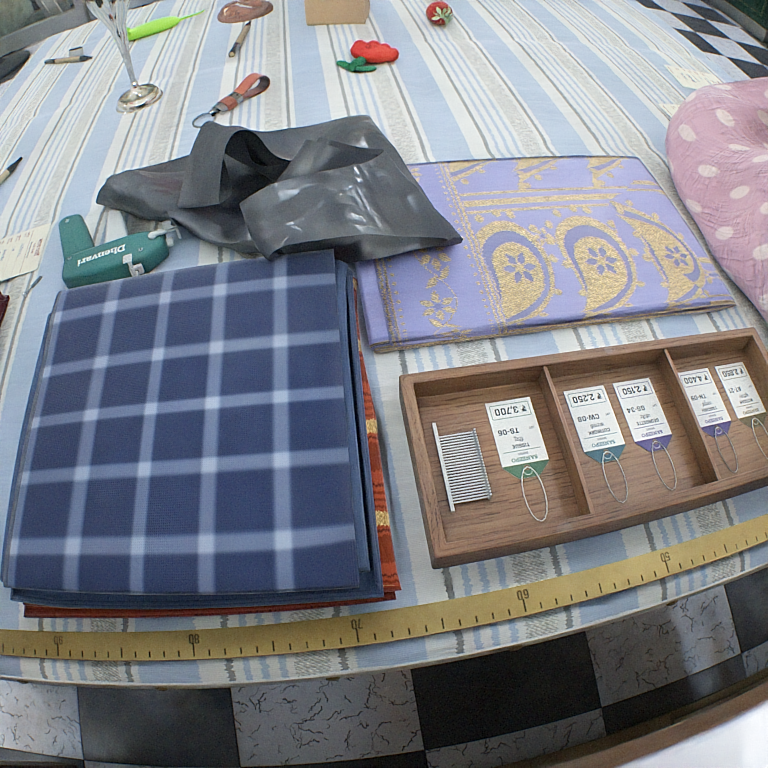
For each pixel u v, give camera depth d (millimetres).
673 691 662
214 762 640
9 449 393
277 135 584
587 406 387
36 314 468
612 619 322
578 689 682
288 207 390
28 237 530
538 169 531
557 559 341
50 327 386
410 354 427
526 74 673
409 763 641
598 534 343
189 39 801
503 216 490
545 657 711
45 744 630
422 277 453
